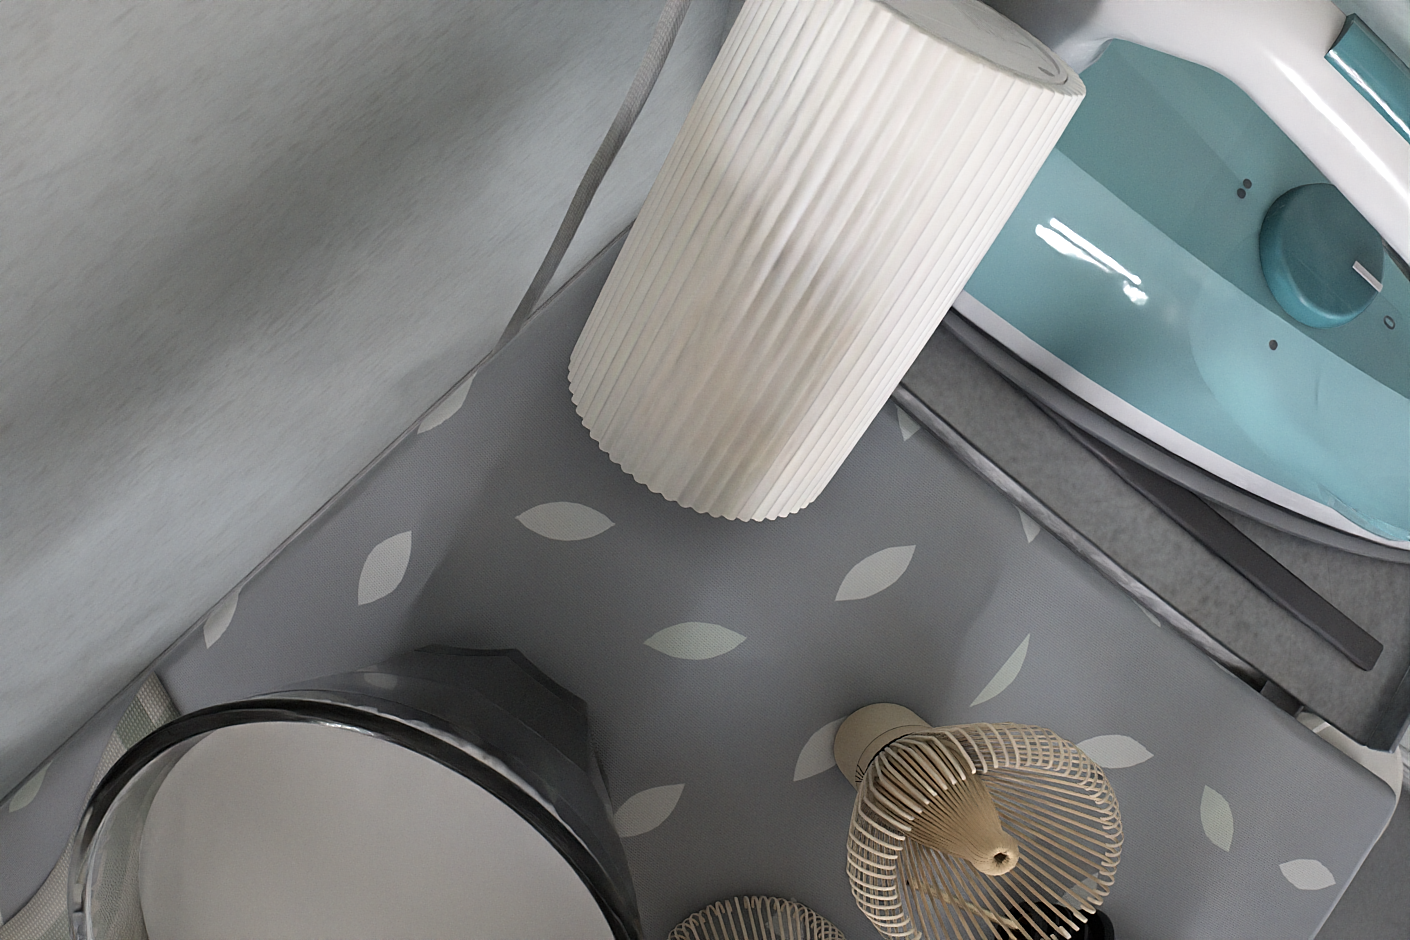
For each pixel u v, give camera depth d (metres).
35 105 0.226
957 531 0.256
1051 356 0.266
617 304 0.209
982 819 0.147
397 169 0.478
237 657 0.188
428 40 0.419
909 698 0.228
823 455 0.206
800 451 0.200
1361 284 0.234
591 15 0.556
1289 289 0.230
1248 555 0.272
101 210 0.282
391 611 0.208
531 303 0.414
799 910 0.187
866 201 0.180
